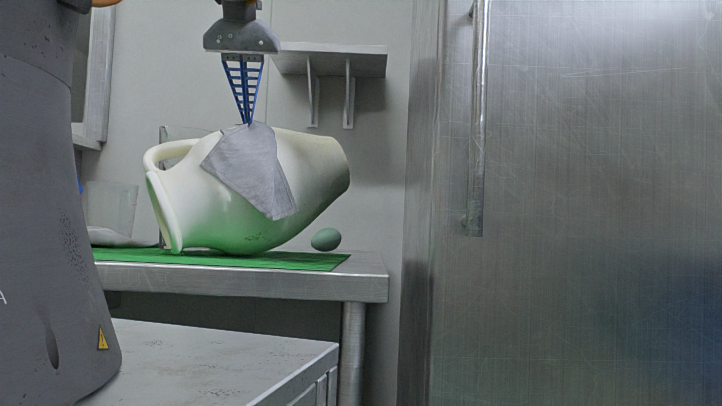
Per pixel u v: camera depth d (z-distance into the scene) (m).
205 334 0.380
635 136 0.707
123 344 0.340
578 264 0.700
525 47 0.714
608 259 0.700
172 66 1.429
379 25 1.429
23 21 0.232
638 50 0.713
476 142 0.648
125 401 0.236
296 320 1.393
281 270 0.705
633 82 0.711
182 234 0.832
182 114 1.422
